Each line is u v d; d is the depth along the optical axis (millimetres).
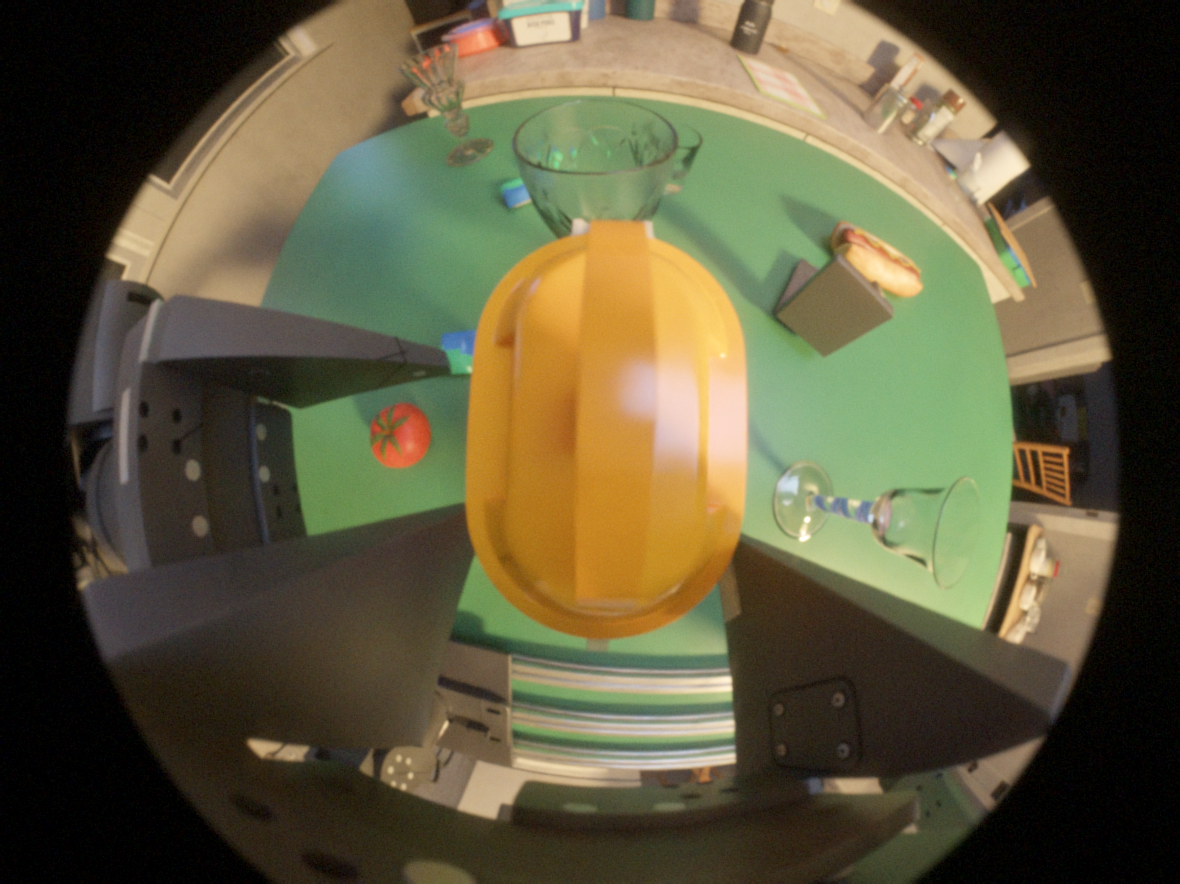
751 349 248
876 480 245
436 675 60
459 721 225
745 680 59
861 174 233
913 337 239
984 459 234
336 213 260
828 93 203
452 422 257
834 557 248
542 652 258
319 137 448
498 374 80
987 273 257
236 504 52
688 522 66
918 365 239
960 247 223
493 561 81
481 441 80
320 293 262
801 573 50
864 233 191
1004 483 230
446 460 258
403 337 258
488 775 831
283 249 265
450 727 226
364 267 259
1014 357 508
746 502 250
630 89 271
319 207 262
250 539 56
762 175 242
